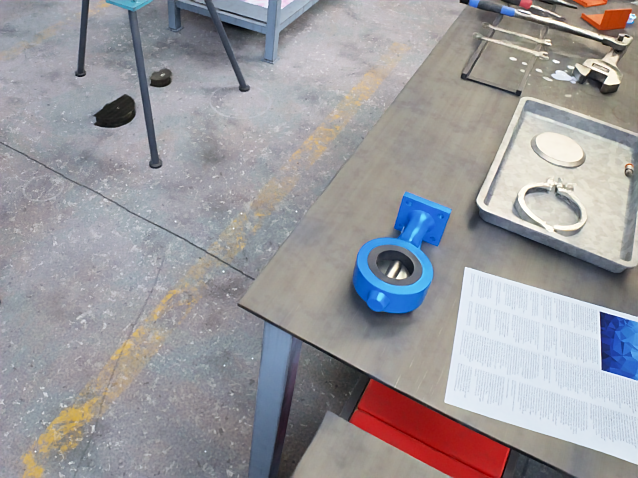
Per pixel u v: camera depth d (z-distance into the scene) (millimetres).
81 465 1409
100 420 1501
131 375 1601
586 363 743
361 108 2629
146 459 1424
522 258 890
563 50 1417
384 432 1345
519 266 877
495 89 1267
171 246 1969
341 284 848
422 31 3224
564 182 1023
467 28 1494
